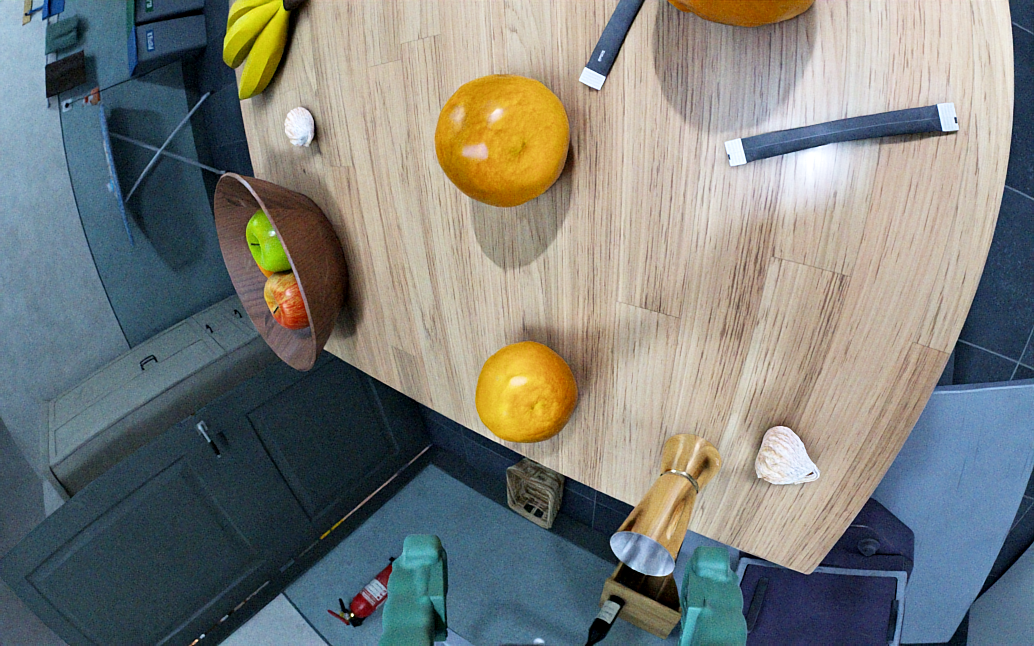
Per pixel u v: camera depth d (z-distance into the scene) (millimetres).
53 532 828
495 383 269
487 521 2064
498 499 2163
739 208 193
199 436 1395
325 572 1779
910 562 318
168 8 1734
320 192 399
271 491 1695
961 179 120
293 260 338
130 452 1950
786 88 153
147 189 2420
